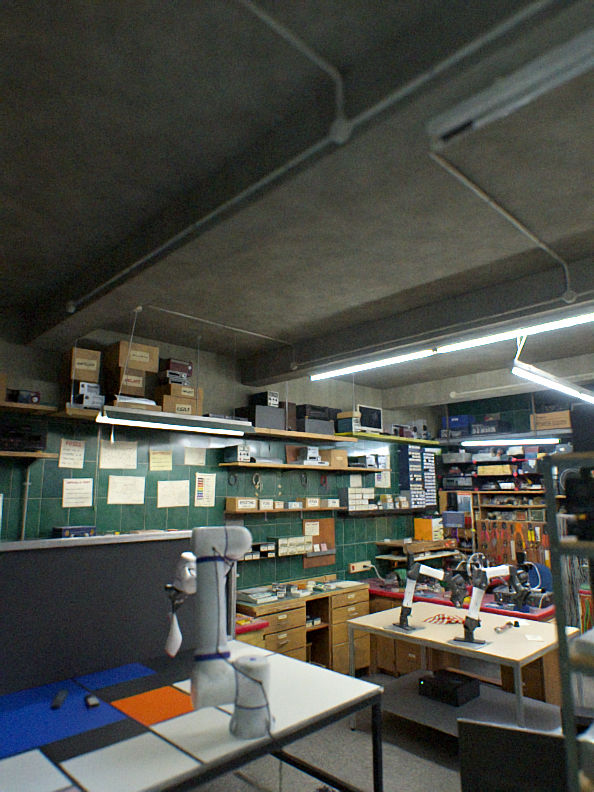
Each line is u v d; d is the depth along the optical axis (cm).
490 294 325.4
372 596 526.7
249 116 177.5
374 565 602.4
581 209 236.9
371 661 517.7
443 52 133.2
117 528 395.6
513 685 417.8
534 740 252.3
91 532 358.9
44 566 284.1
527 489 661.9
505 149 195.1
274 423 480.7
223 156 198.8
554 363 509.6
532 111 175.3
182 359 456.9
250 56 152.8
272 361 469.9
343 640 484.0
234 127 182.9
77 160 200.5
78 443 383.5
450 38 132.2
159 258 232.4
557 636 163.9
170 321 391.4
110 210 236.5
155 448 427.0
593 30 114.5
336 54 152.2
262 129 184.0
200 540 240.5
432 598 479.0
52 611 283.8
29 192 221.7
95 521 384.8
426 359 507.7
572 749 156.8
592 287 282.6
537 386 518.7
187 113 175.9
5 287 324.6
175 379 427.9
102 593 304.4
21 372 362.4
